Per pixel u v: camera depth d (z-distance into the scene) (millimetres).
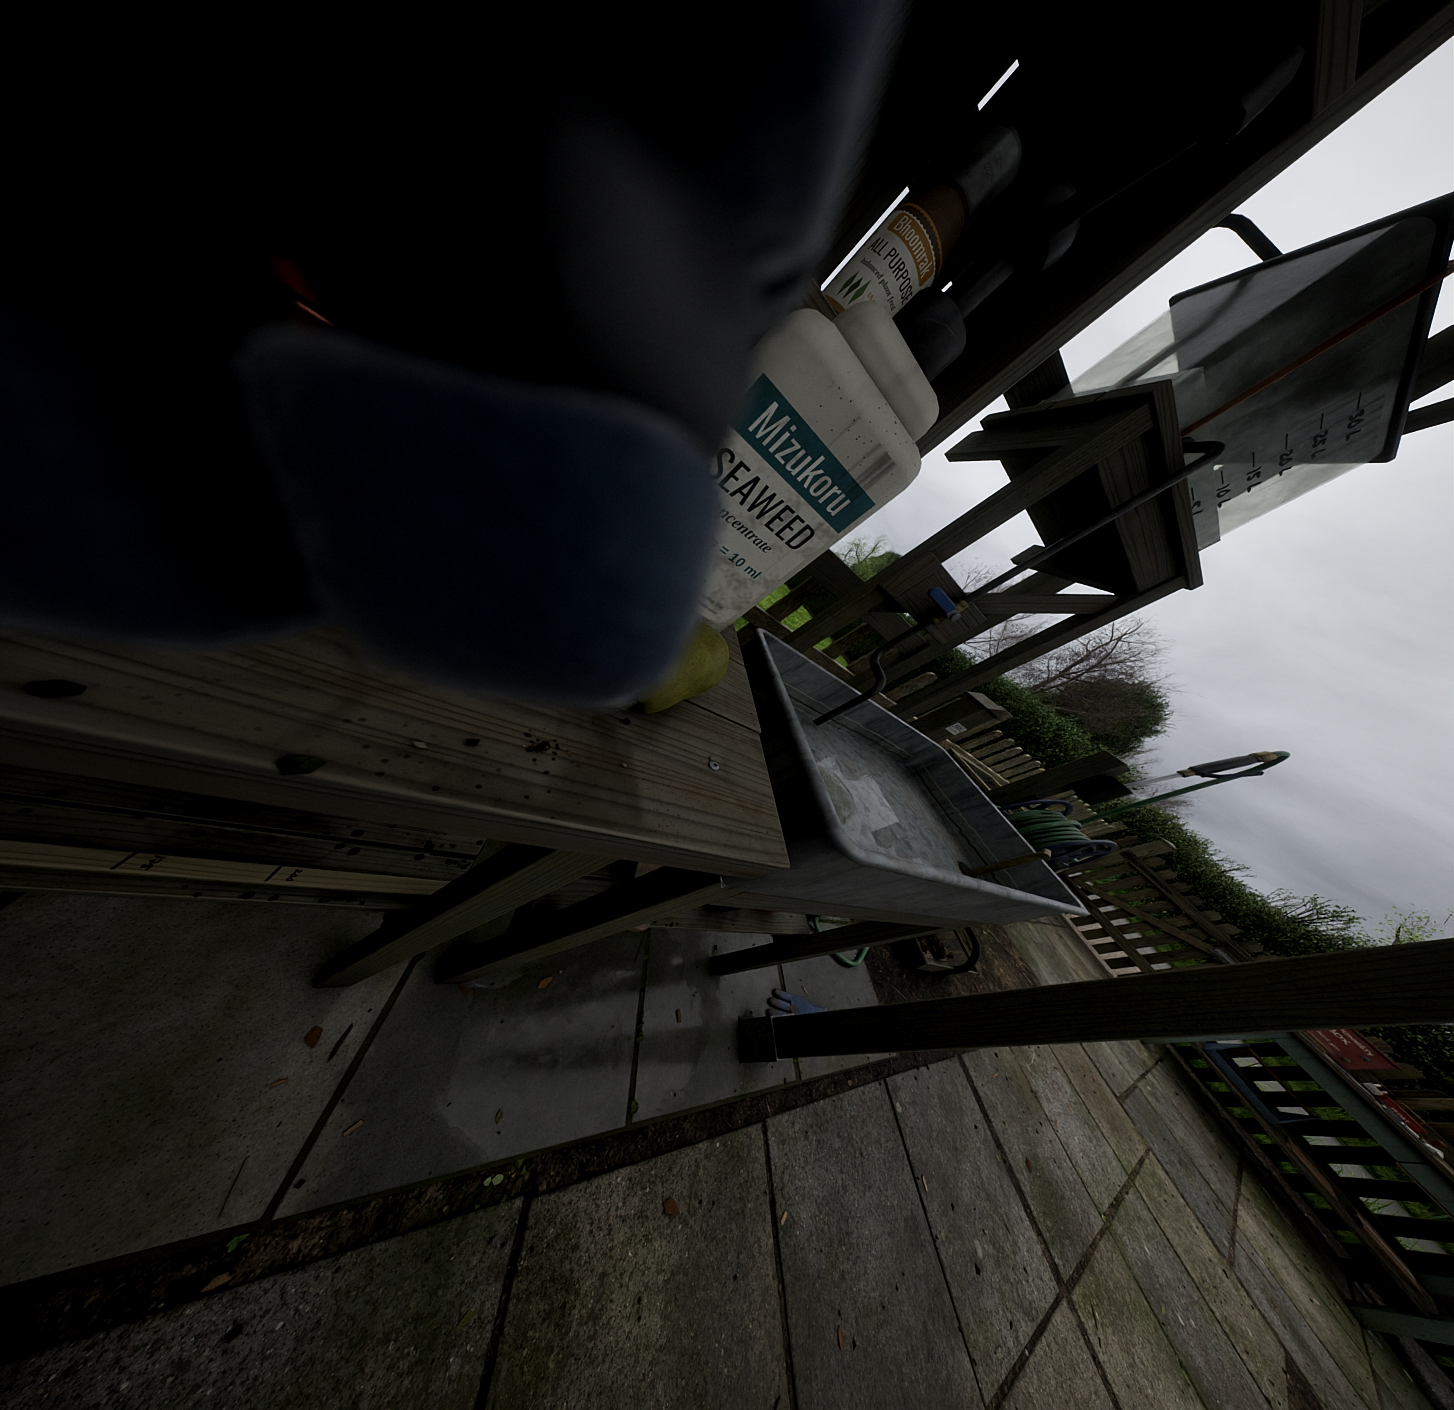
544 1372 428
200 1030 447
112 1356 319
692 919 674
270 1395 343
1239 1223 1557
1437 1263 1781
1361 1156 2021
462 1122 517
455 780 111
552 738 146
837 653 1407
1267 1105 2133
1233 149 275
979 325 437
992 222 379
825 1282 632
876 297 321
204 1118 411
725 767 211
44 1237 332
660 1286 523
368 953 405
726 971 874
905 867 273
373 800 101
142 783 87
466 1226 464
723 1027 827
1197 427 532
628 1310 492
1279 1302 1345
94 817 342
